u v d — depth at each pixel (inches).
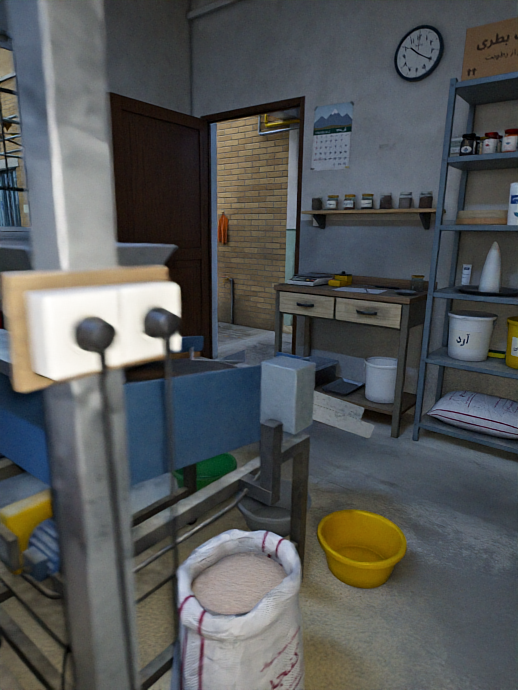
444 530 76.50
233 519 78.52
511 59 85.44
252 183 221.94
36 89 18.40
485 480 92.38
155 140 136.38
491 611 60.12
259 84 136.94
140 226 136.91
